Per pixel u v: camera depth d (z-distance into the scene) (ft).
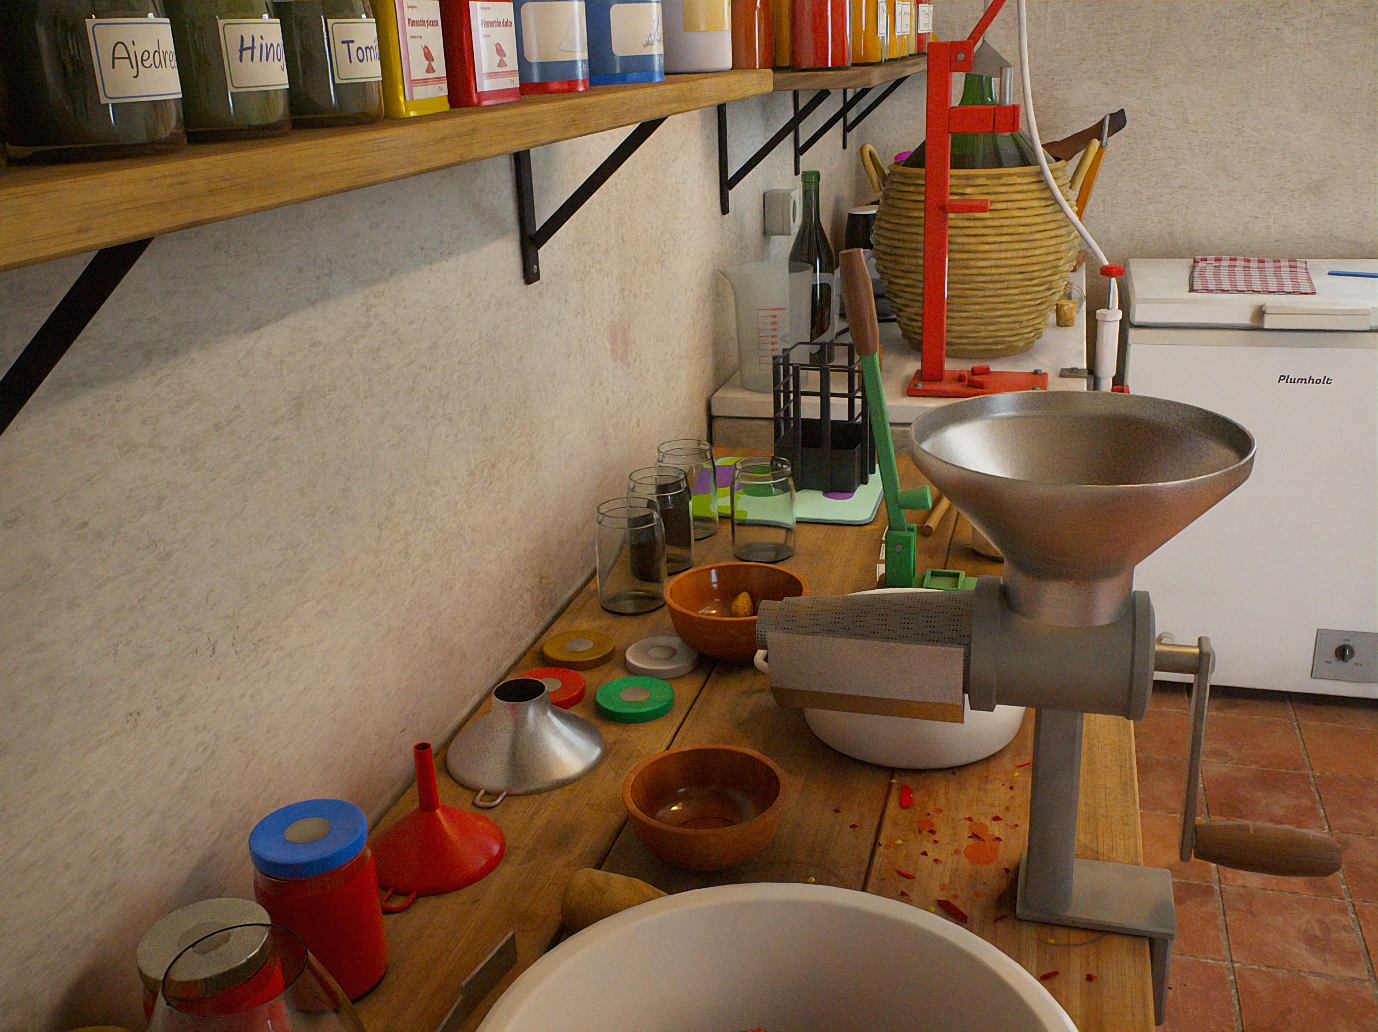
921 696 2.683
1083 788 3.324
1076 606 2.554
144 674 2.507
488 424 3.949
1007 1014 2.135
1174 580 8.794
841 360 6.912
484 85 2.445
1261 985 6.362
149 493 2.492
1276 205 9.473
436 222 3.554
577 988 2.249
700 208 6.090
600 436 4.934
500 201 3.954
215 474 2.683
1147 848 7.447
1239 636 8.803
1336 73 9.087
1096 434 2.831
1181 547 8.706
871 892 2.960
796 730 3.652
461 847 3.083
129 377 2.418
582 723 3.630
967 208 5.908
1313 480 8.327
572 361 4.611
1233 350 8.193
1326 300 7.963
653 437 5.584
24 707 2.215
